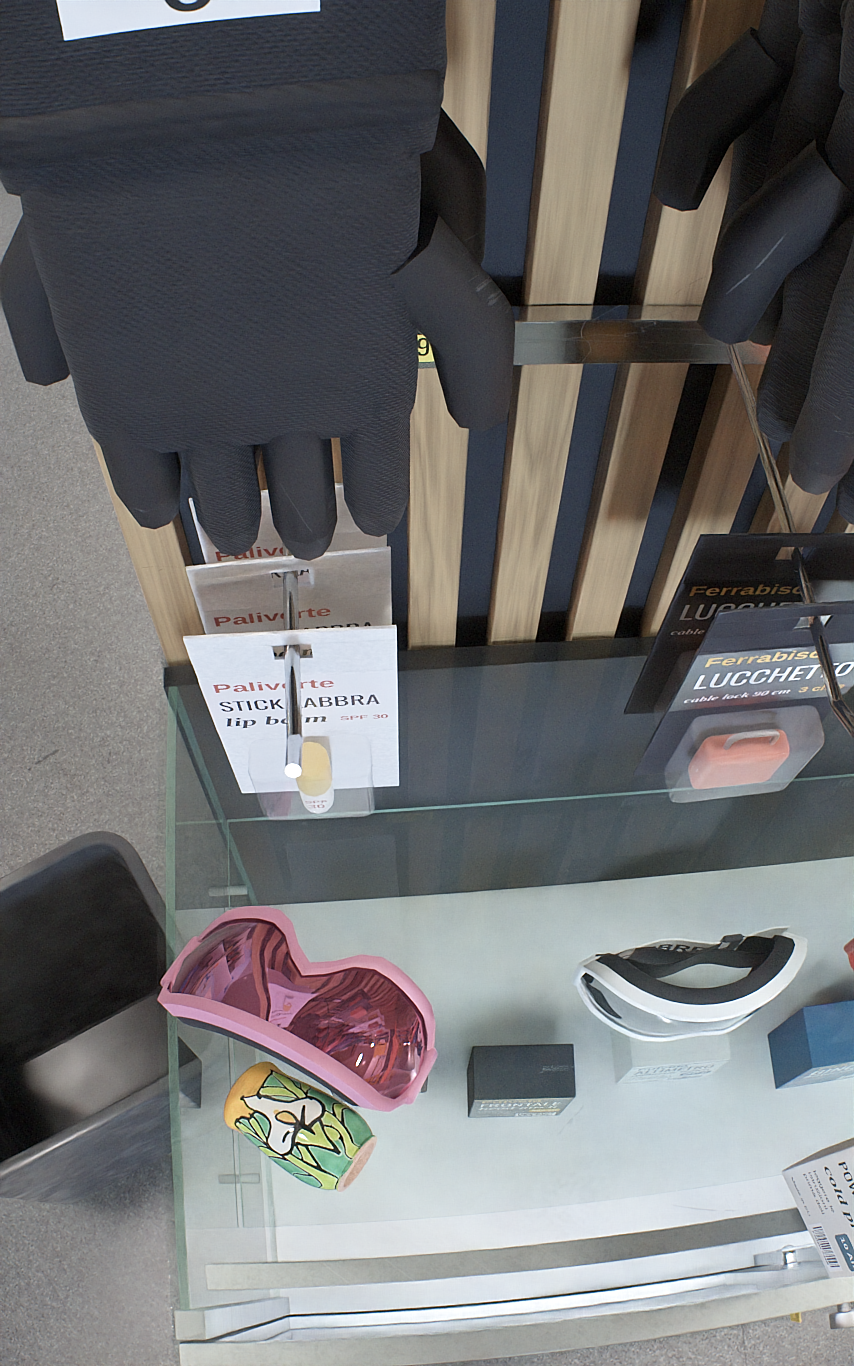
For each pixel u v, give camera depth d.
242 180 0.233
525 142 0.461
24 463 2.106
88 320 0.262
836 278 0.314
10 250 0.288
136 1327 1.439
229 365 0.281
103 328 0.265
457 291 0.273
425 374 0.561
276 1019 0.591
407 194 0.244
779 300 0.367
